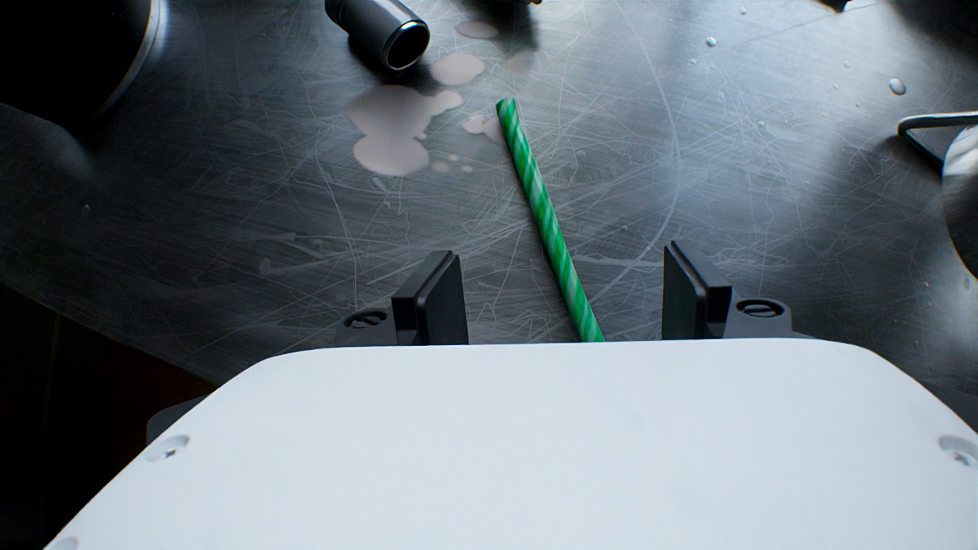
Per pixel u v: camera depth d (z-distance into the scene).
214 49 0.212
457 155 0.189
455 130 0.190
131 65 0.213
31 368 1.108
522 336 0.181
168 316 0.206
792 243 0.167
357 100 0.197
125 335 0.210
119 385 1.314
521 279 0.182
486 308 0.184
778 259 0.168
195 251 0.206
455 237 0.187
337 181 0.196
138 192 0.214
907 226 0.159
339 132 0.198
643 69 0.180
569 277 0.172
